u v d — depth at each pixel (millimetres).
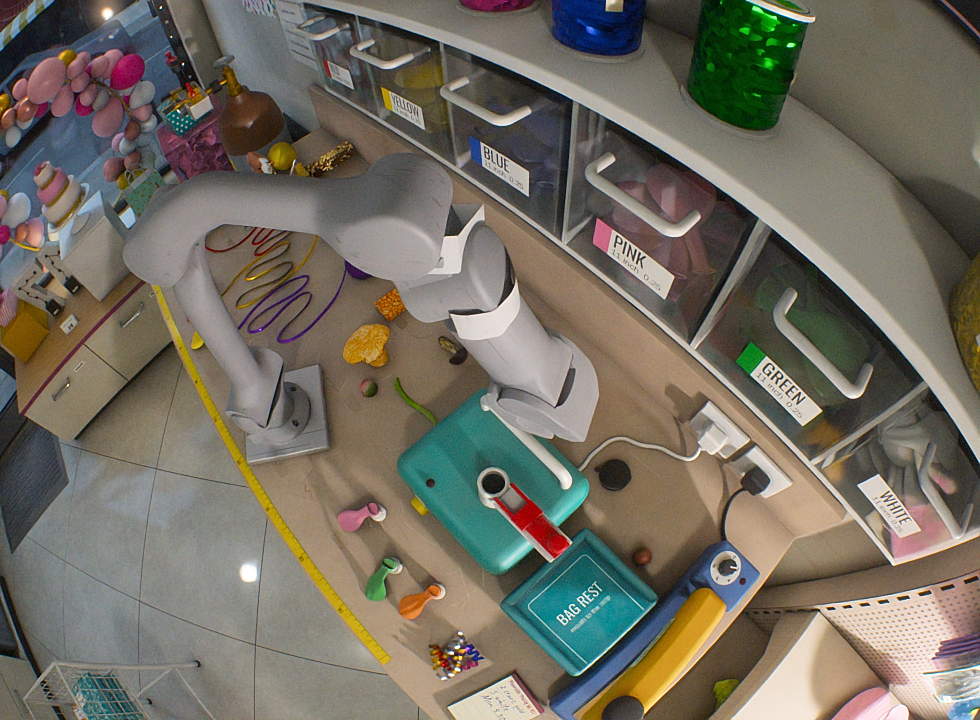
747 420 571
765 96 217
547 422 468
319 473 725
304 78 1069
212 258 964
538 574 578
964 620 222
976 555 226
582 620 556
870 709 399
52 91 939
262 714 1199
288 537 677
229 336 508
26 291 1341
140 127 1453
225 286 921
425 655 585
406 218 286
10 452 1719
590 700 498
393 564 616
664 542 637
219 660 1298
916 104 177
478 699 541
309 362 820
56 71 899
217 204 299
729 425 596
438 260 318
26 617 1248
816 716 448
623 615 553
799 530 588
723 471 677
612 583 576
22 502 1576
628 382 762
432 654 583
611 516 665
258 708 1211
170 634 1334
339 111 984
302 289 897
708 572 540
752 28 182
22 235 1254
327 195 302
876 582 432
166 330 1818
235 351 536
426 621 610
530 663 570
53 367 1408
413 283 358
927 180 207
